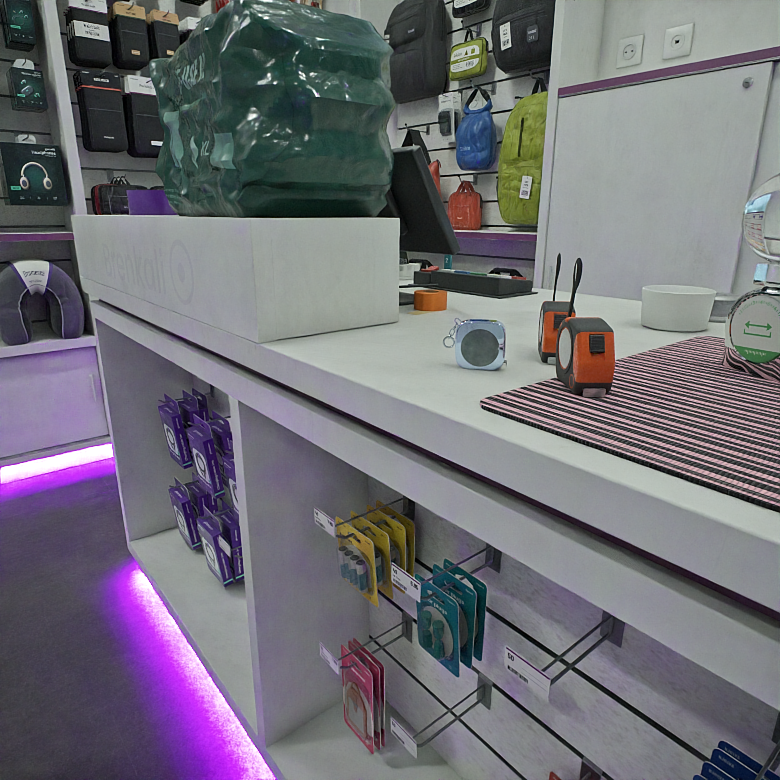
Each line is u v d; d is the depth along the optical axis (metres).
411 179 0.837
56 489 2.089
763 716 0.509
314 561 0.913
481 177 2.420
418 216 0.887
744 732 0.525
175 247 0.806
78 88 2.034
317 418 0.598
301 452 0.846
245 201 0.672
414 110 2.654
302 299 0.677
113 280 1.108
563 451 0.361
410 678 0.960
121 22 2.014
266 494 0.823
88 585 1.553
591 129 1.780
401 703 0.998
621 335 0.704
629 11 1.828
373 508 0.861
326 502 0.900
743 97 1.449
